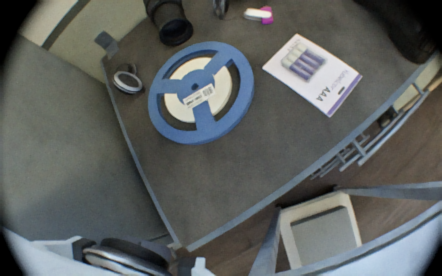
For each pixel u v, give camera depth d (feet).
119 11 1.180
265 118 0.848
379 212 2.984
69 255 0.282
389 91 0.689
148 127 1.037
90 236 0.651
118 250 0.266
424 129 2.891
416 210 2.683
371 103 0.711
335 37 0.814
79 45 1.193
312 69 0.781
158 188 0.943
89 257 0.258
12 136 0.518
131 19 1.301
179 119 0.970
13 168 0.470
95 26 1.157
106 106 1.426
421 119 2.946
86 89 1.276
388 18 0.640
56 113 0.855
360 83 0.741
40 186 0.561
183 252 4.023
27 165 0.543
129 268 0.248
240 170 0.837
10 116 0.538
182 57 1.021
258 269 0.805
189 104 0.934
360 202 3.159
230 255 3.715
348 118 0.736
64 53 1.151
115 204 0.910
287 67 0.837
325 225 2.410
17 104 0.600
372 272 0.481
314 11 0.876
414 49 0.585
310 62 0.793
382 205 2.990
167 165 0.952
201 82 0.941
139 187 1.196
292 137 0.797
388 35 0.716
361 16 0.785
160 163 0.967
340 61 0.780
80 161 0.858
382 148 3.193
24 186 0.487
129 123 1.091
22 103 0.634
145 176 0.982
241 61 0.898
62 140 0.810
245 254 3.632
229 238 3.797
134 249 0.286
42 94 0.801
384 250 0.486
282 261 3.387
